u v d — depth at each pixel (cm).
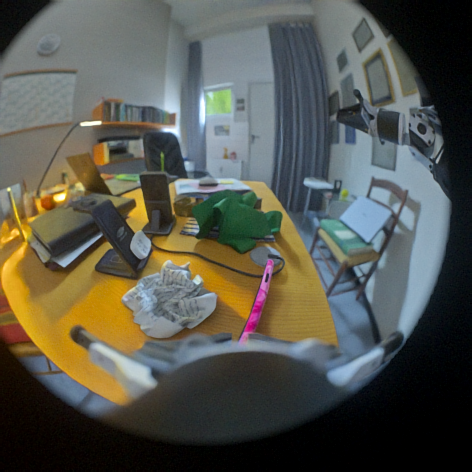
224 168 286.9
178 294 21.5
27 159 79.7
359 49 50.5
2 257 17.2
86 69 101.8
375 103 62.3
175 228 45.7
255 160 266.5
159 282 23.0
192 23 201.9
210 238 40.8
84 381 5.6
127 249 26.6
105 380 7.2
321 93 156.3
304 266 27.9
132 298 19.4
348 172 130.3
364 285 61.0
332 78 131.6
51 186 104.1
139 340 14.5
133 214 54.3
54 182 109.4
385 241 51.5
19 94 50.7
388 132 11.7
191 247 36.9
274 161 230.5
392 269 43.9
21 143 70.4
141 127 184.9
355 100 92.6
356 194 112.0
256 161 265.9
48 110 85.4
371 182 74.0
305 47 145.6
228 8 150.1
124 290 22.9
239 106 250.7
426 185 22.9
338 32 66.5
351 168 123.2
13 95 45.0
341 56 86.8
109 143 129.2
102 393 5.1
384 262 54.7
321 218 141.2
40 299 14.3
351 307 63.1
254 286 24.8
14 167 68.5
